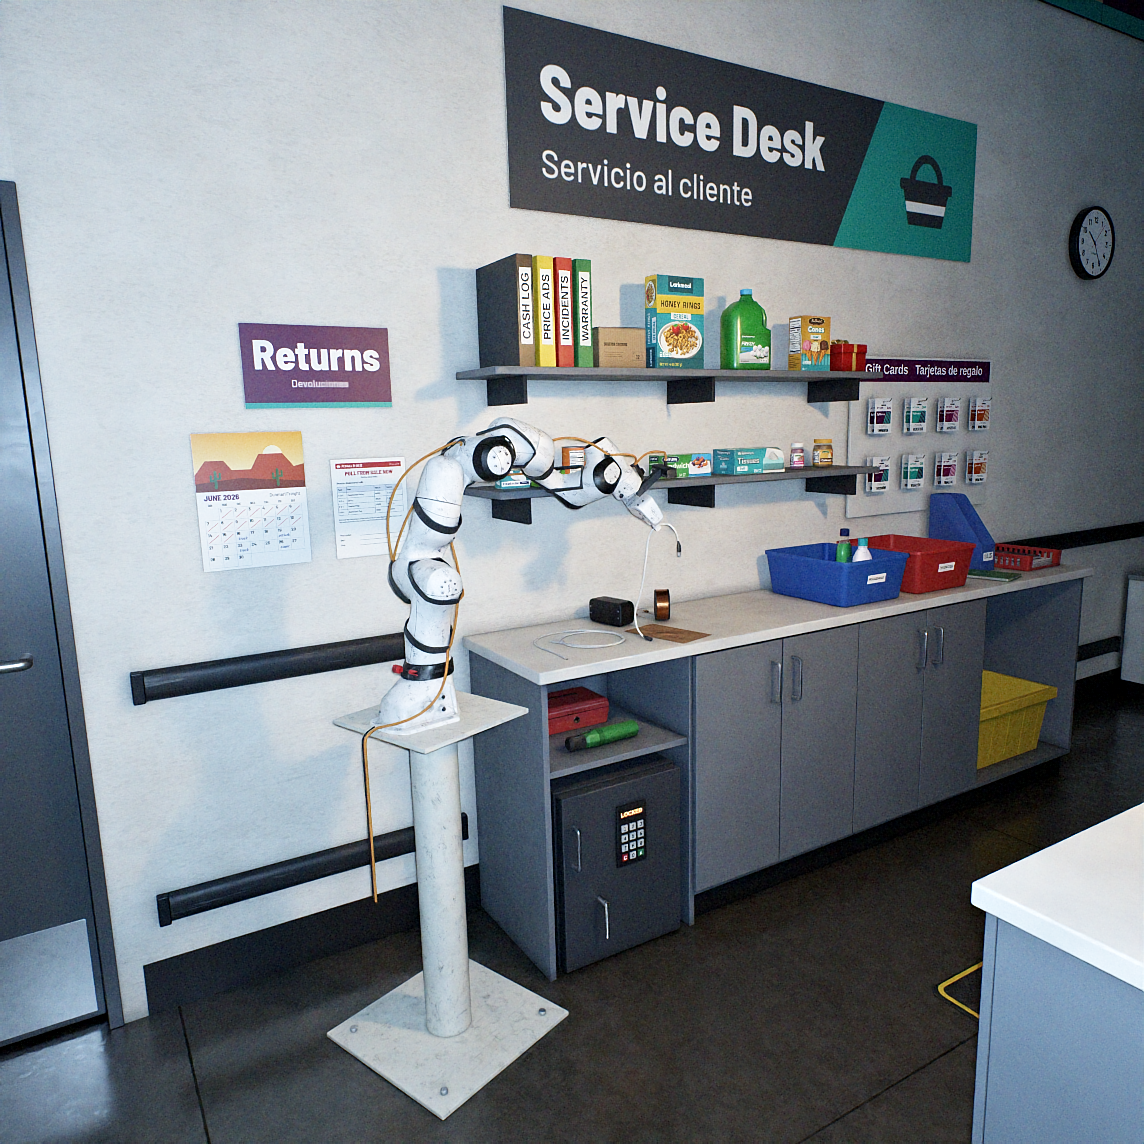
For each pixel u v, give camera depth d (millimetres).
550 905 2394
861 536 3548
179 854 2318
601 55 2637
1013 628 3866
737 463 2875
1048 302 3993
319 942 2557
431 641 2028
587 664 2315
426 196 2423
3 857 2154
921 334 3570
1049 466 4175
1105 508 4489
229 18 2112
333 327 2333
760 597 3131
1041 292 3955
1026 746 3686
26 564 2095
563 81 2583
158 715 2244
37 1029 2246
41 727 2158
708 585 3156
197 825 2332
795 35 3021
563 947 2458
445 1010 2190
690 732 2576
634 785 2492
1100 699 4712
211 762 2329
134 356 2105
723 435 3097
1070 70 3845
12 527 2069
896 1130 1895
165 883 2310
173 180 2097
